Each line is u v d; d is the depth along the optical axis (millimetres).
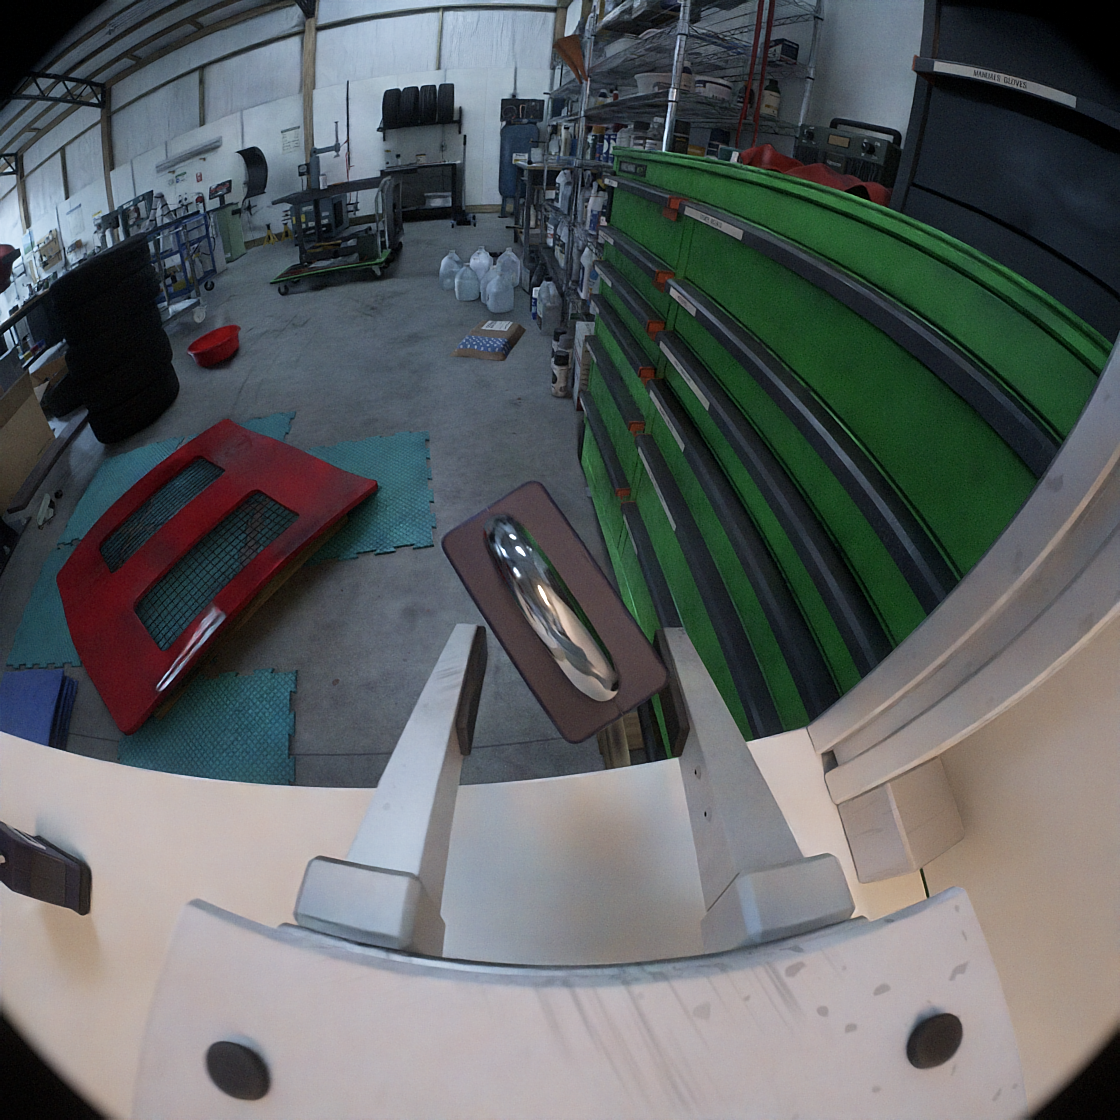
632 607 993
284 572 1209
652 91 955
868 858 135
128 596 1036
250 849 130
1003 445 190
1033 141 97
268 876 125
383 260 3030
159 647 1020
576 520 1486
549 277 2265
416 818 62
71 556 1123
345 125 3962
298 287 3133
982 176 163
